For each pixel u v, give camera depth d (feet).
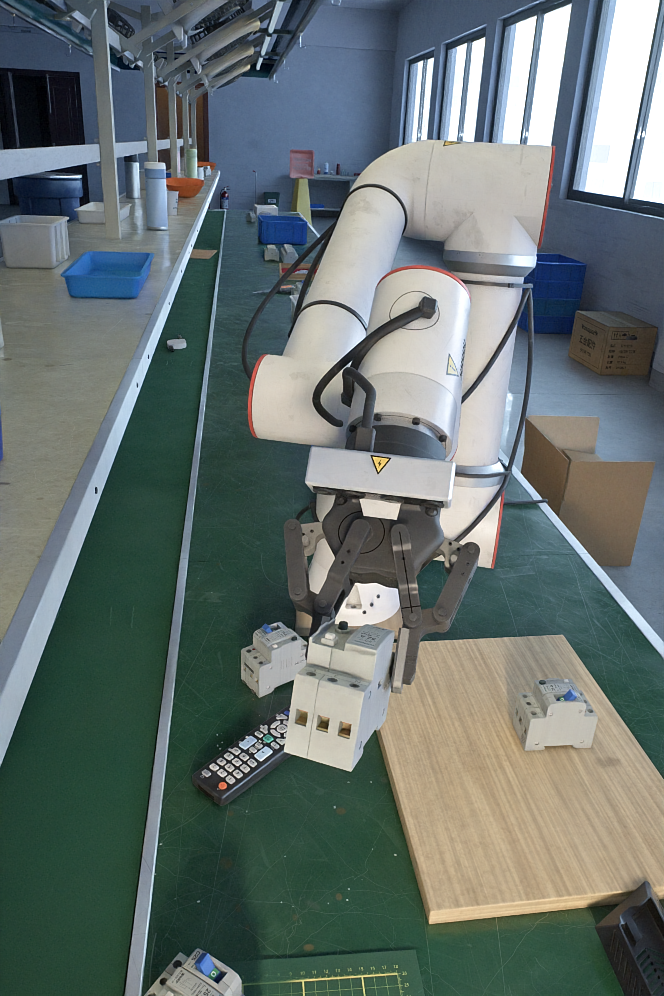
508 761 2.811
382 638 1.487
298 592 1.645
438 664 3.318
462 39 33.779
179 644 3.457
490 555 3.316
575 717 2.821
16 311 4.450
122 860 2.420
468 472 3.238
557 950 2.214
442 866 2.387
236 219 21.035
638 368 17.398
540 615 3.811
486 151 2.912
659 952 2.159
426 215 2.988
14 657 1.555
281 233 16.496
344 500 1.751
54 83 45.274
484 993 2.091
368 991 2.074
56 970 2.093
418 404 1.748
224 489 4.990
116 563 4.076
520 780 2.728
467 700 3.110
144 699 3.112
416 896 2.353
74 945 2.160
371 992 2.072
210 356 7.993
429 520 1.703
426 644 3.446
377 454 1.536
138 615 3.649
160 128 52.292
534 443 9.772
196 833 2.527
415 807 2.595
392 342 1.835
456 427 2.223
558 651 3.444
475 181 2.890
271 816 2.605
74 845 2.462
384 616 3.601
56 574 1.890
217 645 3.464
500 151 2.904
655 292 17.943
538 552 4.408
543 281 20.315
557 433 10.204
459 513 3.279
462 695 3.137
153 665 3.313
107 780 2.715
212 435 5.873
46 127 51.364
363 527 1.680
